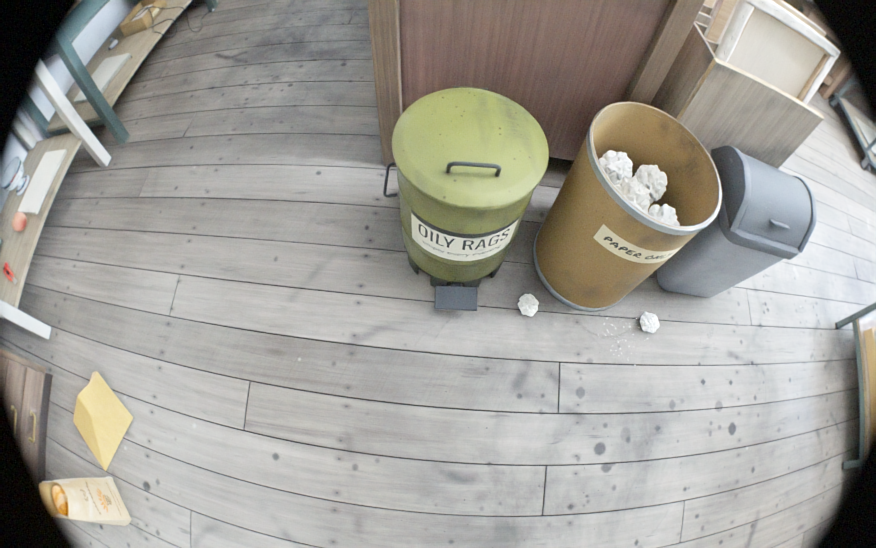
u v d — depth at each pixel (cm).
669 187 95.5
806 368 110.8
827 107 188.1
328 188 126.7
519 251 121.7
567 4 72.6
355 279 115.8
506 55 89.1
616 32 76.8
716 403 106.0
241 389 101.9
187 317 108.1
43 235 115.0
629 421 103.9
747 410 105.1
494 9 76.9
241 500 90.1
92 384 93.8
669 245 76.2
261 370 104.3
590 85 94.0
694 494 95.1
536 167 76.8
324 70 148.4
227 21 166.1
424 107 80.8
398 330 111.0
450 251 92.6
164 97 143.7
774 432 101.8
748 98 76.0
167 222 119.8
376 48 86.1
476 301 106.7
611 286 98.0
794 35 61.0
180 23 169.1
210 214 121.5
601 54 83.9
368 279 116.0
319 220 122.3
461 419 103.0
